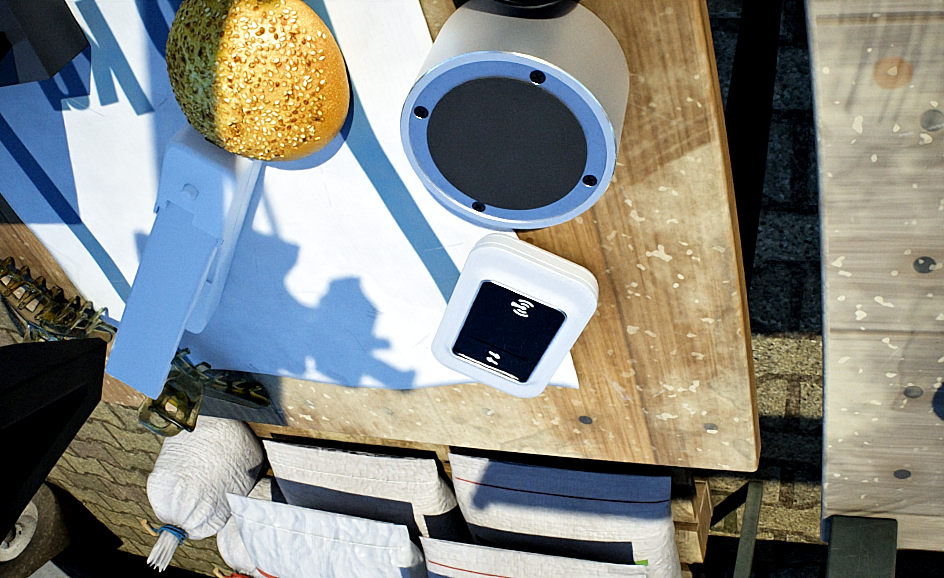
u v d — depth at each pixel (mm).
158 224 373
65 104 384
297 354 478
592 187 274
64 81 373
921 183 234
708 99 285
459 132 268
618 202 330
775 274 1349
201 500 1835
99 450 2863
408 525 1760
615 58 271
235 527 2047
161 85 356
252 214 401
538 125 260
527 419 457
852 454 332
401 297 412
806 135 1150
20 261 511
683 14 264
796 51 1061
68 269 494
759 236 1304
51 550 3111
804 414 1573
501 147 269
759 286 1378
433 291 402
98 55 354
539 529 1606
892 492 343
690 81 281
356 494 1788
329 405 512
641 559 1563
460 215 358
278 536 1717
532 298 360
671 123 296
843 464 339
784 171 1202
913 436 313
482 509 1656
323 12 303
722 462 433
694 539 1740
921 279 259
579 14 267
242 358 501
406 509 1746
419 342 432
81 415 111
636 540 1541
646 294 362
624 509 1544
